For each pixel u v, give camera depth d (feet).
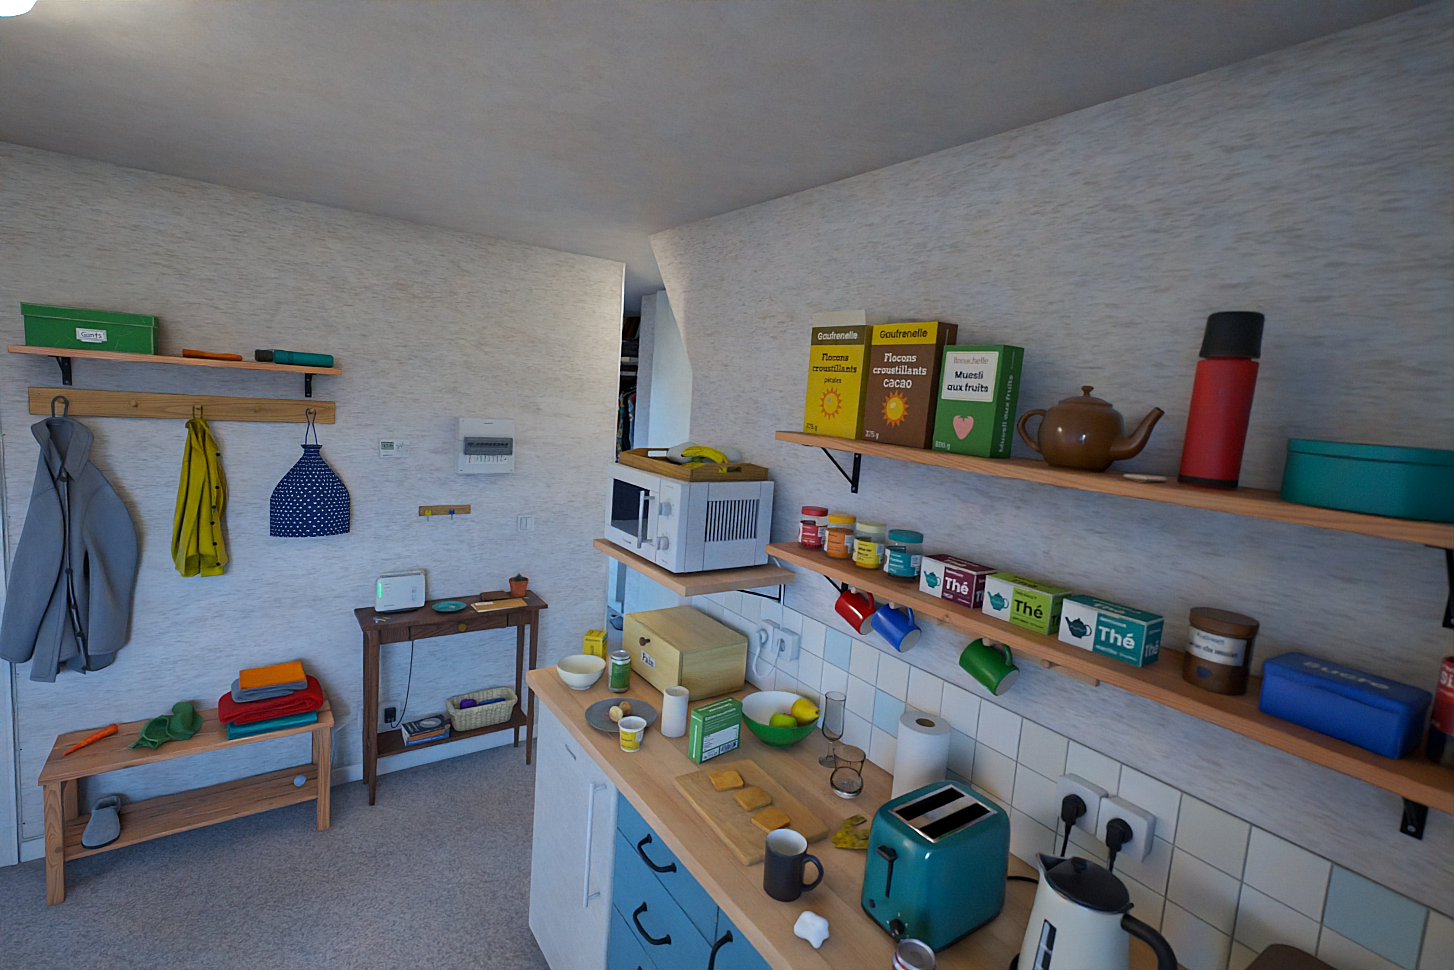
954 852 3.916
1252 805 3.764
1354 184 3.396
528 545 11.136
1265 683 3.236
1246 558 3.759
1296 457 3.105
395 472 9.854
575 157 6.141
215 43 4.503
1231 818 3.818
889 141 5.204
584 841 6.284
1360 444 2.858
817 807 5.249
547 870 7.055
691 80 4.428
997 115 4.619
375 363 9.507
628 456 7.013
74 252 7.714
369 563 9.842
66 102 5.903
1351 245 3.405
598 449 11.580
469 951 7.339
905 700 5.642
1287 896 3.630
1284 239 3.613
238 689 8.515
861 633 5.744
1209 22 3.418
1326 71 3.480
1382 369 3.320
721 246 7.734
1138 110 4.175
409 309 9.646
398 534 10.001
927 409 4.864
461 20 3.918
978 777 5.099
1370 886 3.372
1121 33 3.556
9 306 7.503
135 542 8.107
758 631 6.914
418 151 6.347
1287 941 3.635
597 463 11.608
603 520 11.831
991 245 4.977
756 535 6.612
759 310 7.188
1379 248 3.326
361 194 8.161
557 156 6.154
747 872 4.491
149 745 8.037
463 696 10.651
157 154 7.230
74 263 7.726
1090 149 4.404
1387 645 3.322
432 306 9.806
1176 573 4.034
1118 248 4.271
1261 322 3.380
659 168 6.261
